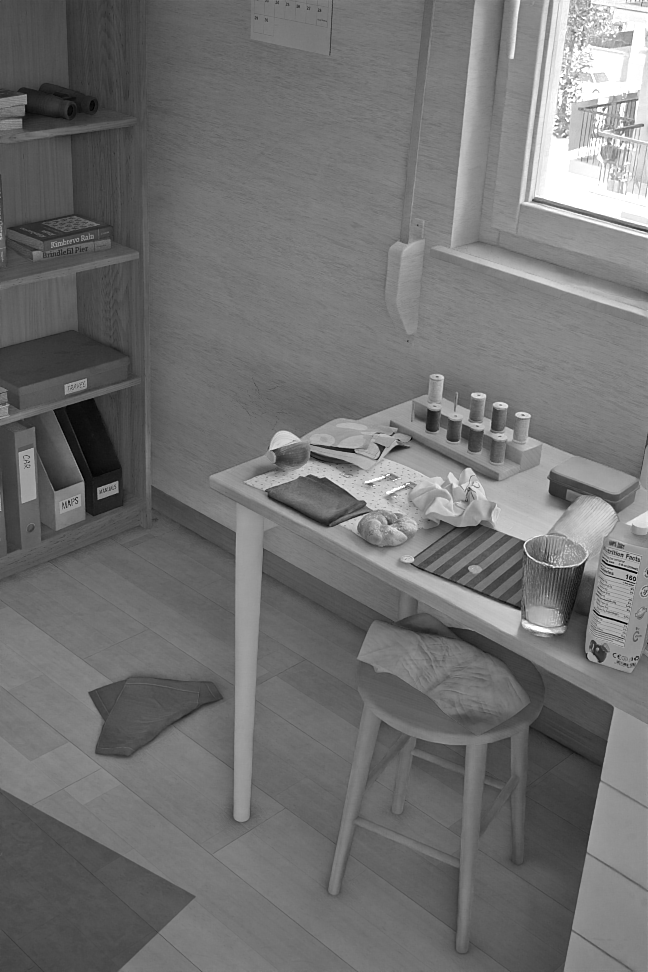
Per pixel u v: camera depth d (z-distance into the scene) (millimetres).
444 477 2214
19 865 2368
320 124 2740
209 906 2304
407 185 2565
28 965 2166
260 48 2798
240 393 3199
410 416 2395
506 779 2657
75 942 2215
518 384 2572
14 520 3182
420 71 2468
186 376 3334
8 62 3017
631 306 2328
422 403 2386
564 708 2745
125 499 3465
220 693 2864
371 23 2562
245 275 3054
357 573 3089
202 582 3274
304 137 2784
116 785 2576
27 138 2817
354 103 2656
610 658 1720
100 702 2809
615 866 1799
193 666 2950
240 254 3044
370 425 2368
